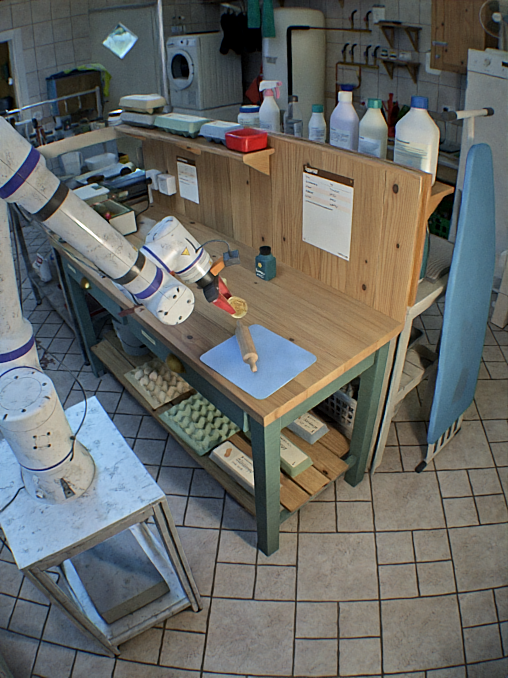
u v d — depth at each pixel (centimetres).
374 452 197.7
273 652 140.0
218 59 443.4
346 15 360.5
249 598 158.3
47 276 293.8
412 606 150.3
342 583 161.5
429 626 142.4
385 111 386.5
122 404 243.4
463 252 146.3
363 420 173.6
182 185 210.6
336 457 184.9
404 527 179.4
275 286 166.3
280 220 170.4
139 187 239.9
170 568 154.2
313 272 169.0
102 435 122.8
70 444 103.5
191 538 180.3
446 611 146.4
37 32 357.2
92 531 98.7
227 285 167.9
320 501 193.5
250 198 178.2
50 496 102.4
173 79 467.2
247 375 129.5
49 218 83.9
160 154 214.0
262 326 147.2
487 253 161.1
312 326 146.9
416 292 153.7
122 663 135.0
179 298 109.1
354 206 141.0
